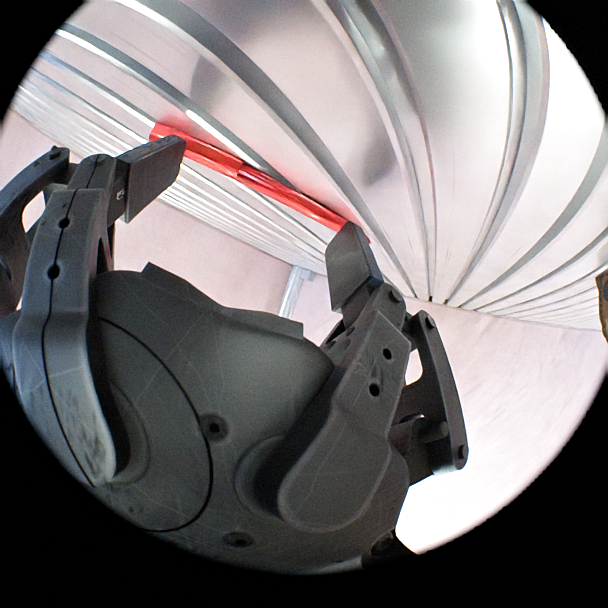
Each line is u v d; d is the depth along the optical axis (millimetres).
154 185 61
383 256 169
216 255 387
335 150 64
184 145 69
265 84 50
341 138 57
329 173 83
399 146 52
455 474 146
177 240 321
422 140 57
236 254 423
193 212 287
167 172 67
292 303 548
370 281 67
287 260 506
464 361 282
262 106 53
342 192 93
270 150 76
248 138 71
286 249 322
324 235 170
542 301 101
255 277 478
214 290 391
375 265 72
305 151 71
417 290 283
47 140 87
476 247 108
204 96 51
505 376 210
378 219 104
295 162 79
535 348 183
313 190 98
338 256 89
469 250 91
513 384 187
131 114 63
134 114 63
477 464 128
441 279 172
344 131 54
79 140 101
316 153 74
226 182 124
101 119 66
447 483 139
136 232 259
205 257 370
